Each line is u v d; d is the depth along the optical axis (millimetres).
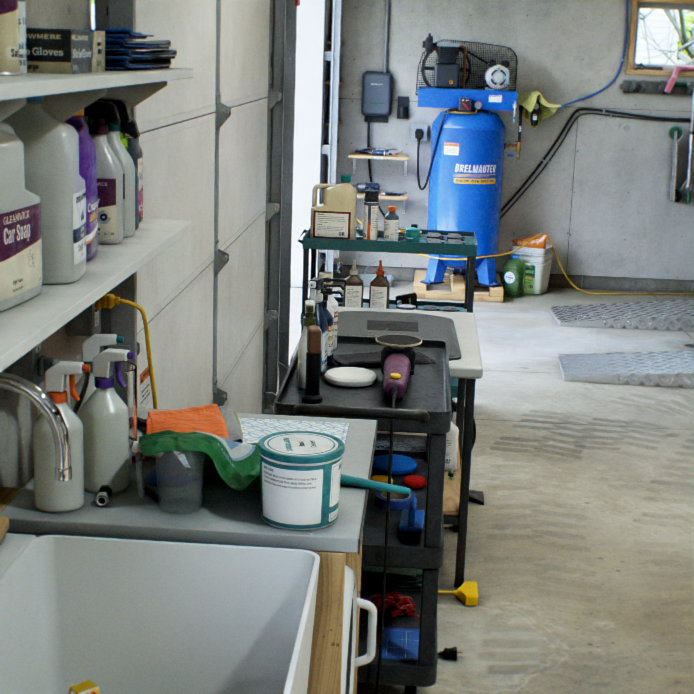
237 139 4598
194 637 2149
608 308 8329
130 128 2489
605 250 9235
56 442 1795
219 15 4076
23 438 2418
